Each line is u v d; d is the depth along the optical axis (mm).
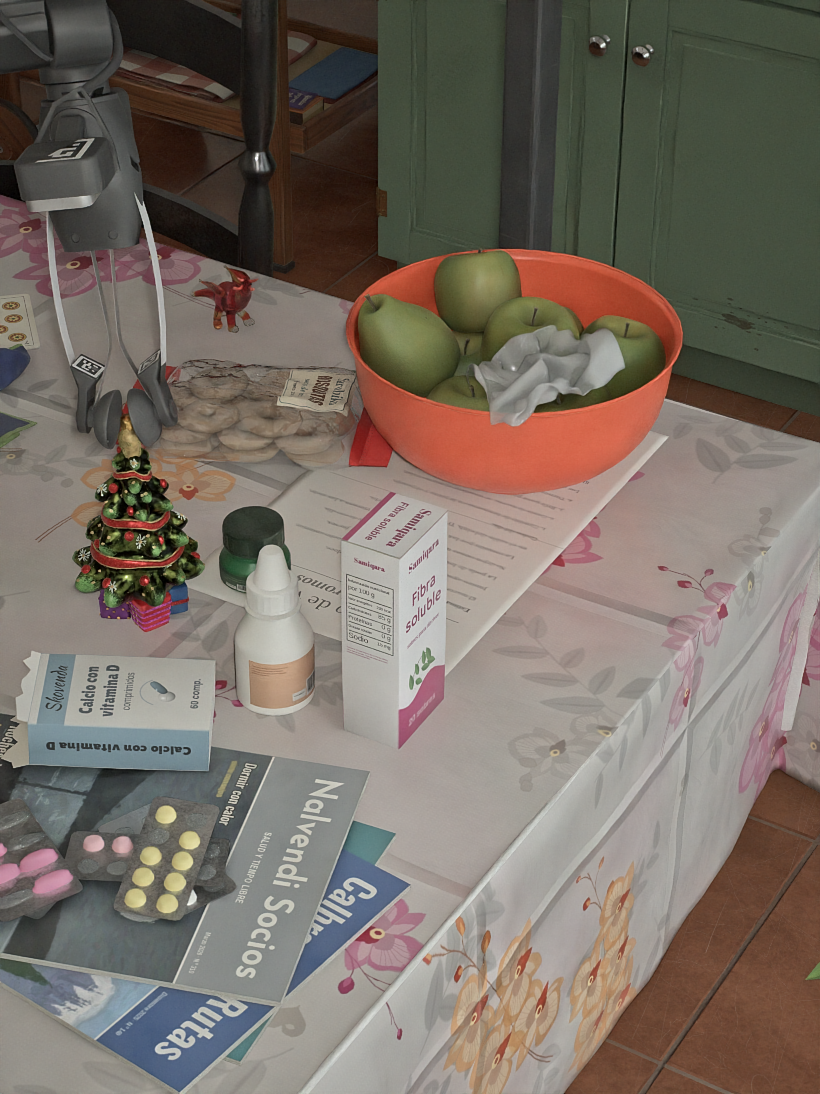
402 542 1448
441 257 1828
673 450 1818
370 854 1431
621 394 1740
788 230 3133
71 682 1493
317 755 1514
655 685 1581
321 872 1406
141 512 1573
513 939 1471
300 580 1671
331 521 1733
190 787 1469
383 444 1776
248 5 2218
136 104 3673
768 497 1758
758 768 1925
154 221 2429
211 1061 1287
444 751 1518
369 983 1347
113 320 1981
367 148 4020
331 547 1704
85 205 1443
